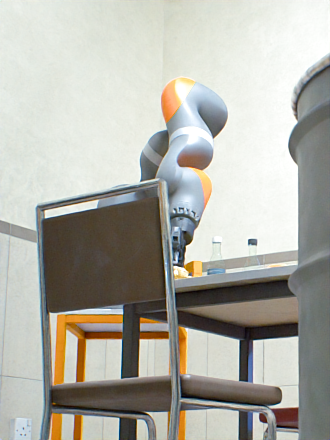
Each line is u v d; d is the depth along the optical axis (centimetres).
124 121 455.8
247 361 308.9
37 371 388.2
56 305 219.6
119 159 449.4
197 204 275.1
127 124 457.6
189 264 275.5
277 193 442.6
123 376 256.7
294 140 156.2
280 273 234.2
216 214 456.1
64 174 414.7
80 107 428.6
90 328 321.0
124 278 209.8
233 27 471.9
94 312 294.7
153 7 486.6
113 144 446.6
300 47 451.6
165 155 283.7
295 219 435.6
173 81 302.0
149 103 475.1
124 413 240.4
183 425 322.9
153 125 476.1
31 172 397.0
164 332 329.1
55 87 415.3
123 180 450.5
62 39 422.6
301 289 149.7
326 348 139.0
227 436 431.2
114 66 453.4
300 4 456.1
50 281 220.7
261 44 462.3
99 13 447.5
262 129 453.0
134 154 460.0
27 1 405.4
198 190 276.8
